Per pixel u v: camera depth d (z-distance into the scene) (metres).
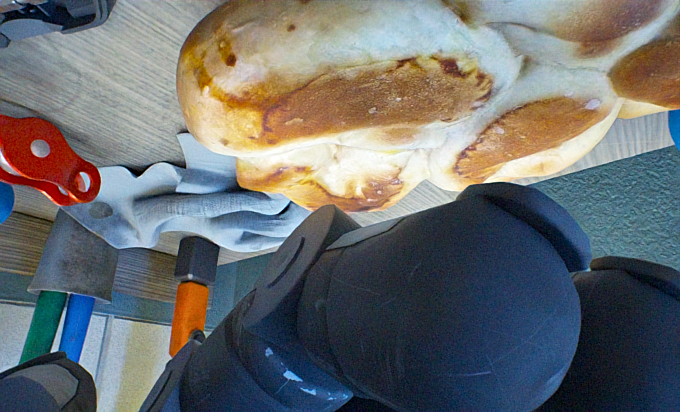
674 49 0.080
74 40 0.159
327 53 0.090
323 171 0.155
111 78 0.185
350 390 0.059
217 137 0.119
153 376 0.469
